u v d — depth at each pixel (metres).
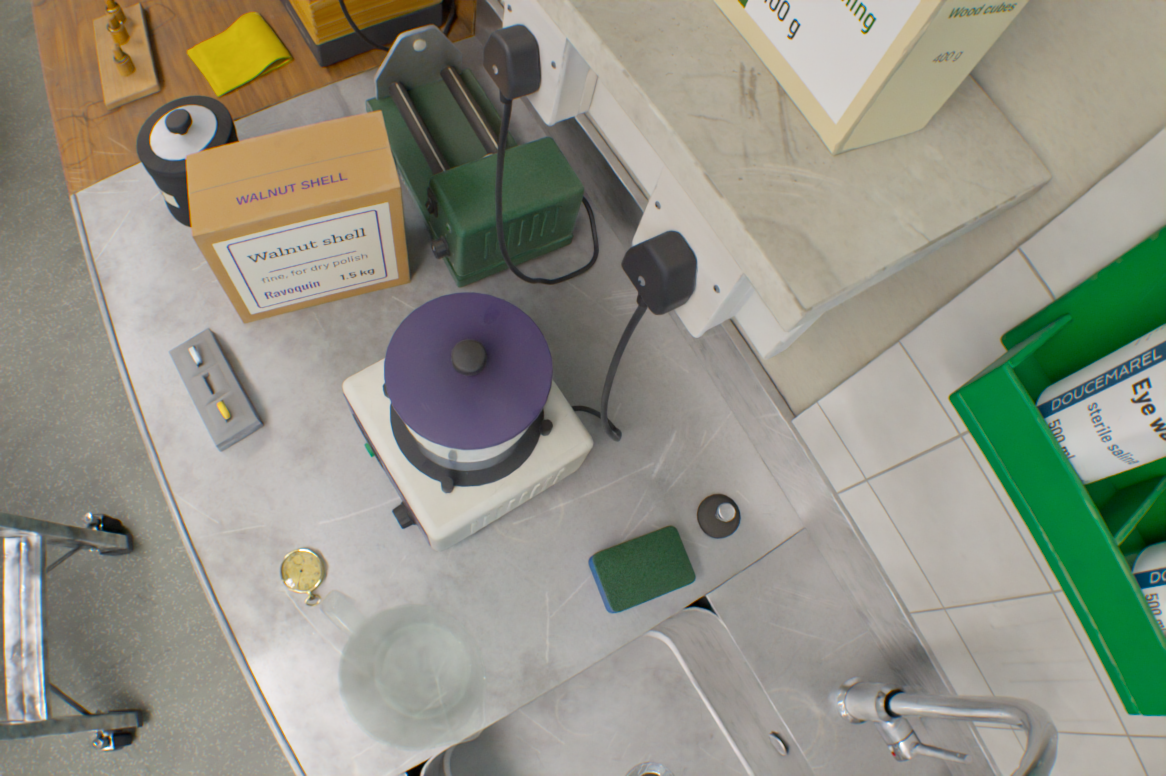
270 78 0.893
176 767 1.324
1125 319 0.344
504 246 0.676
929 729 0.728
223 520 0.696
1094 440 0.326
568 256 0.866
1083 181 0.353
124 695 1.354
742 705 0.797
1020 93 0.363
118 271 0.765
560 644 0.712
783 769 0.772
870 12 0.271
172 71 0.875
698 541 0.772
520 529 0.746
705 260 0.387
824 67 0.311
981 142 0.362
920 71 0.286
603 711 0.865
